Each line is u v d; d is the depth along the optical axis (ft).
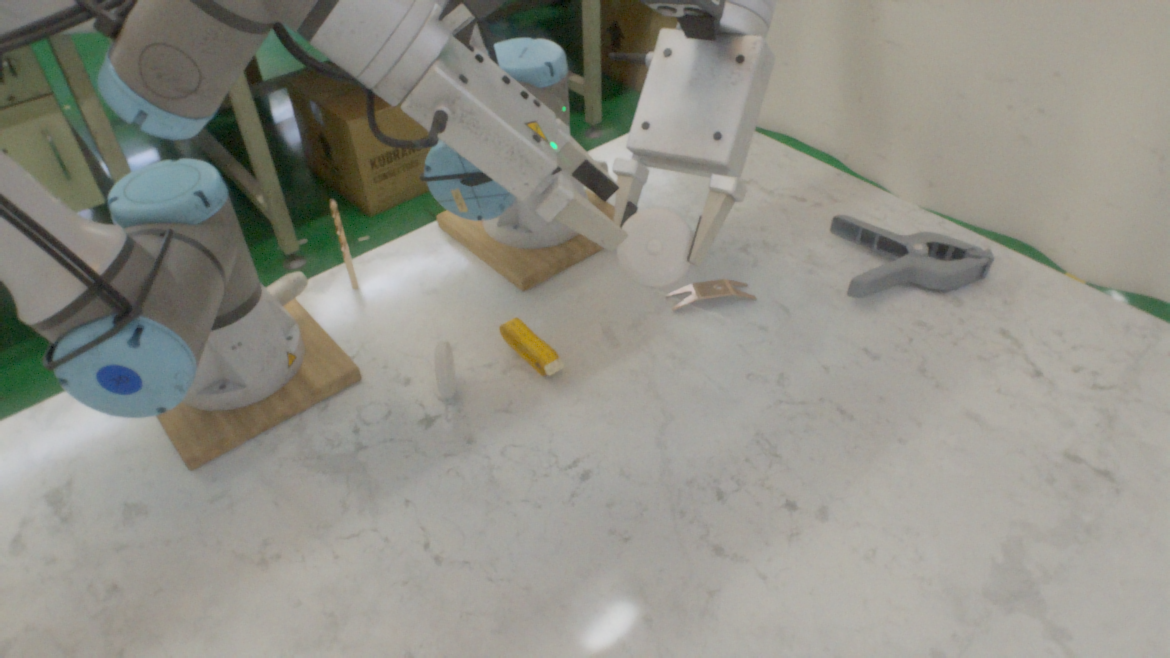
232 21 1.407
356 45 1.428
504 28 11.037
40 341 6.398
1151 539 2.103
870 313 2.807
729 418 2.458
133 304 1.826
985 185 3.076
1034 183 2.962
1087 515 2.165
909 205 3.305
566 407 2.507
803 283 2.939
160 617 2.001
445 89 1.458
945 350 2.659
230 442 2.385
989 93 2.895
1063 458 2.312
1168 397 2.479
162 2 1.385
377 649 1.929
